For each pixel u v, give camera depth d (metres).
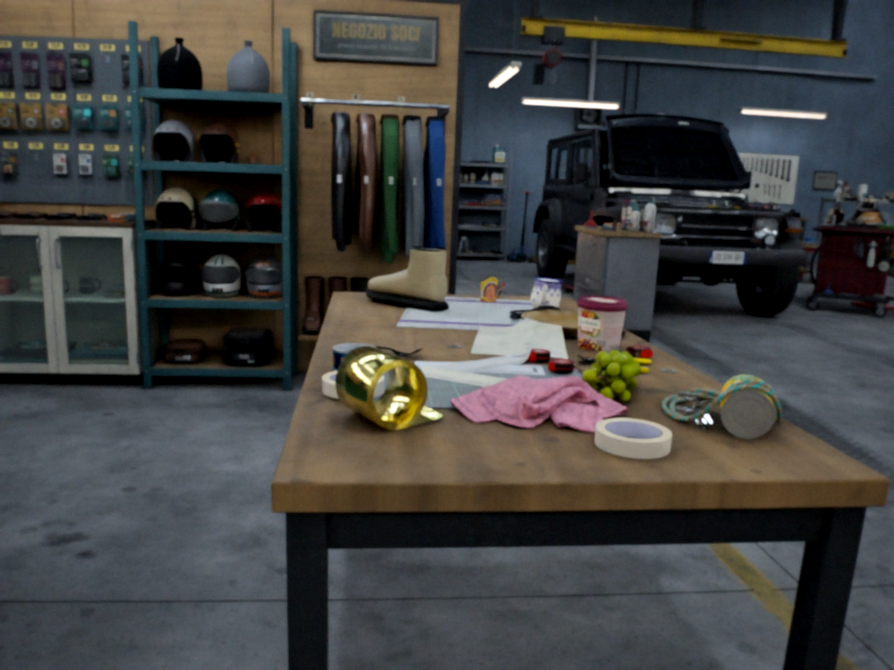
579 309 1.662
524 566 2.232
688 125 7.886
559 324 1.914
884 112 12.383
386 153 3.682
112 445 3.102
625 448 0.983
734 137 12.243
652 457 0.982
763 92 12.120
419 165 3.689
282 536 2.364
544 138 11.961
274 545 2.302
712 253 6.413
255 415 3.582
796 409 4.027
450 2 4.060
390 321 1.916
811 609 0.997
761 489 0.921
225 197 3.906
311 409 1.144
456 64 4.139
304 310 4.369
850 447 3.423
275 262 4.043
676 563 2.279
